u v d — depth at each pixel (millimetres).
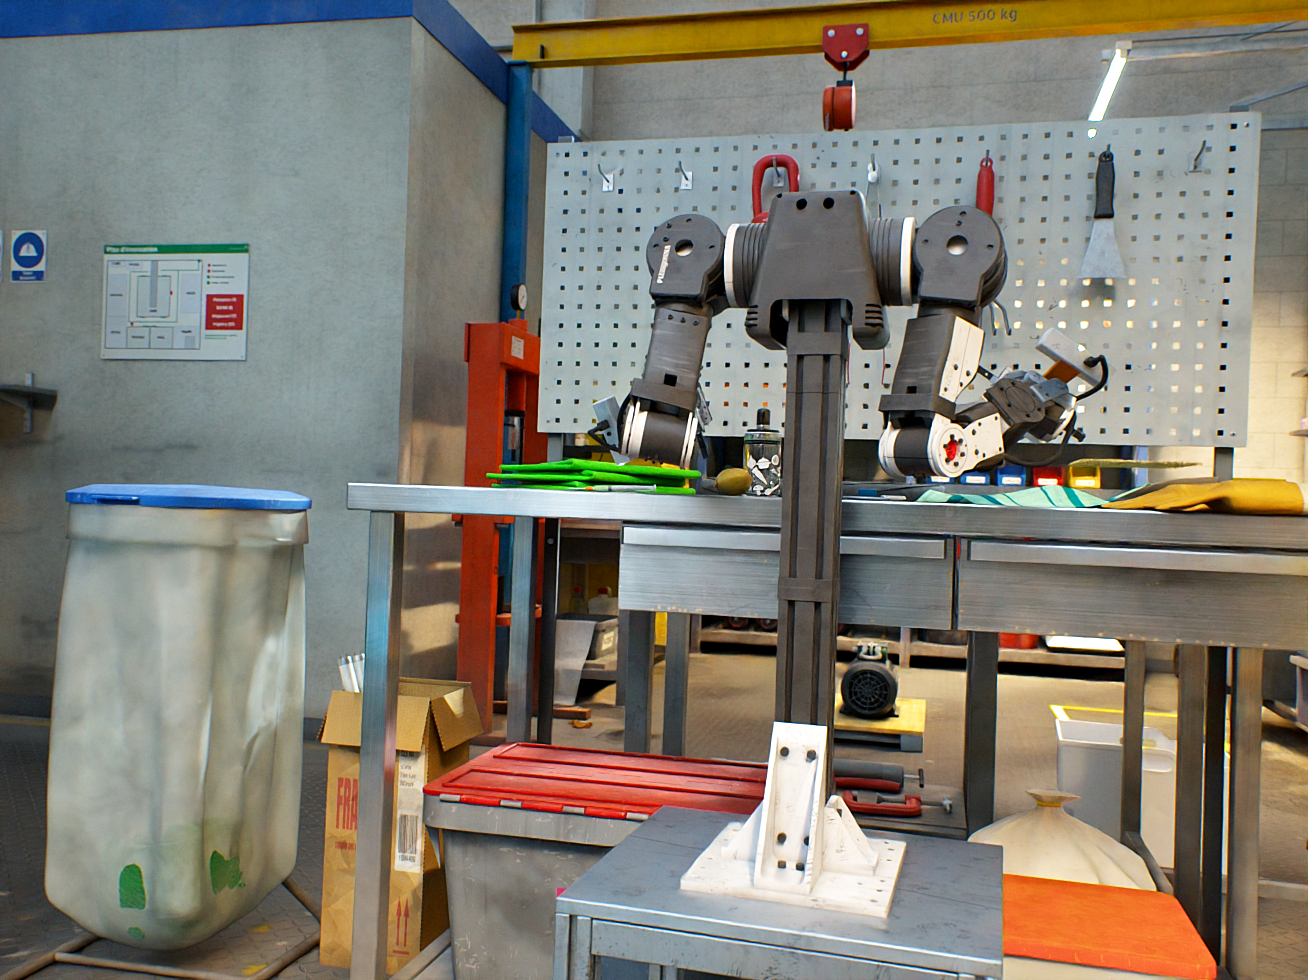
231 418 4273
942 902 1267
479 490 1672
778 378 2260
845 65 4696
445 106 4412
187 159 4328
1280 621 1453
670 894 1256
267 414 4239
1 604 4491
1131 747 2893
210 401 4294
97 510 2049
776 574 1600
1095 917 1675
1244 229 2070
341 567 4162
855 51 4658
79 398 4424
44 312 4464
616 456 1586
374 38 4157
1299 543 1422
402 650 4208
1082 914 1685
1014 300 2159
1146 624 1489
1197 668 2250
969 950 1133
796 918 1199
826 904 1231
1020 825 1955
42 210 4470
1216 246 2080
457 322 4581
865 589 1571
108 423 4393
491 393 4186
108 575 4384
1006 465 6761
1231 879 2021
